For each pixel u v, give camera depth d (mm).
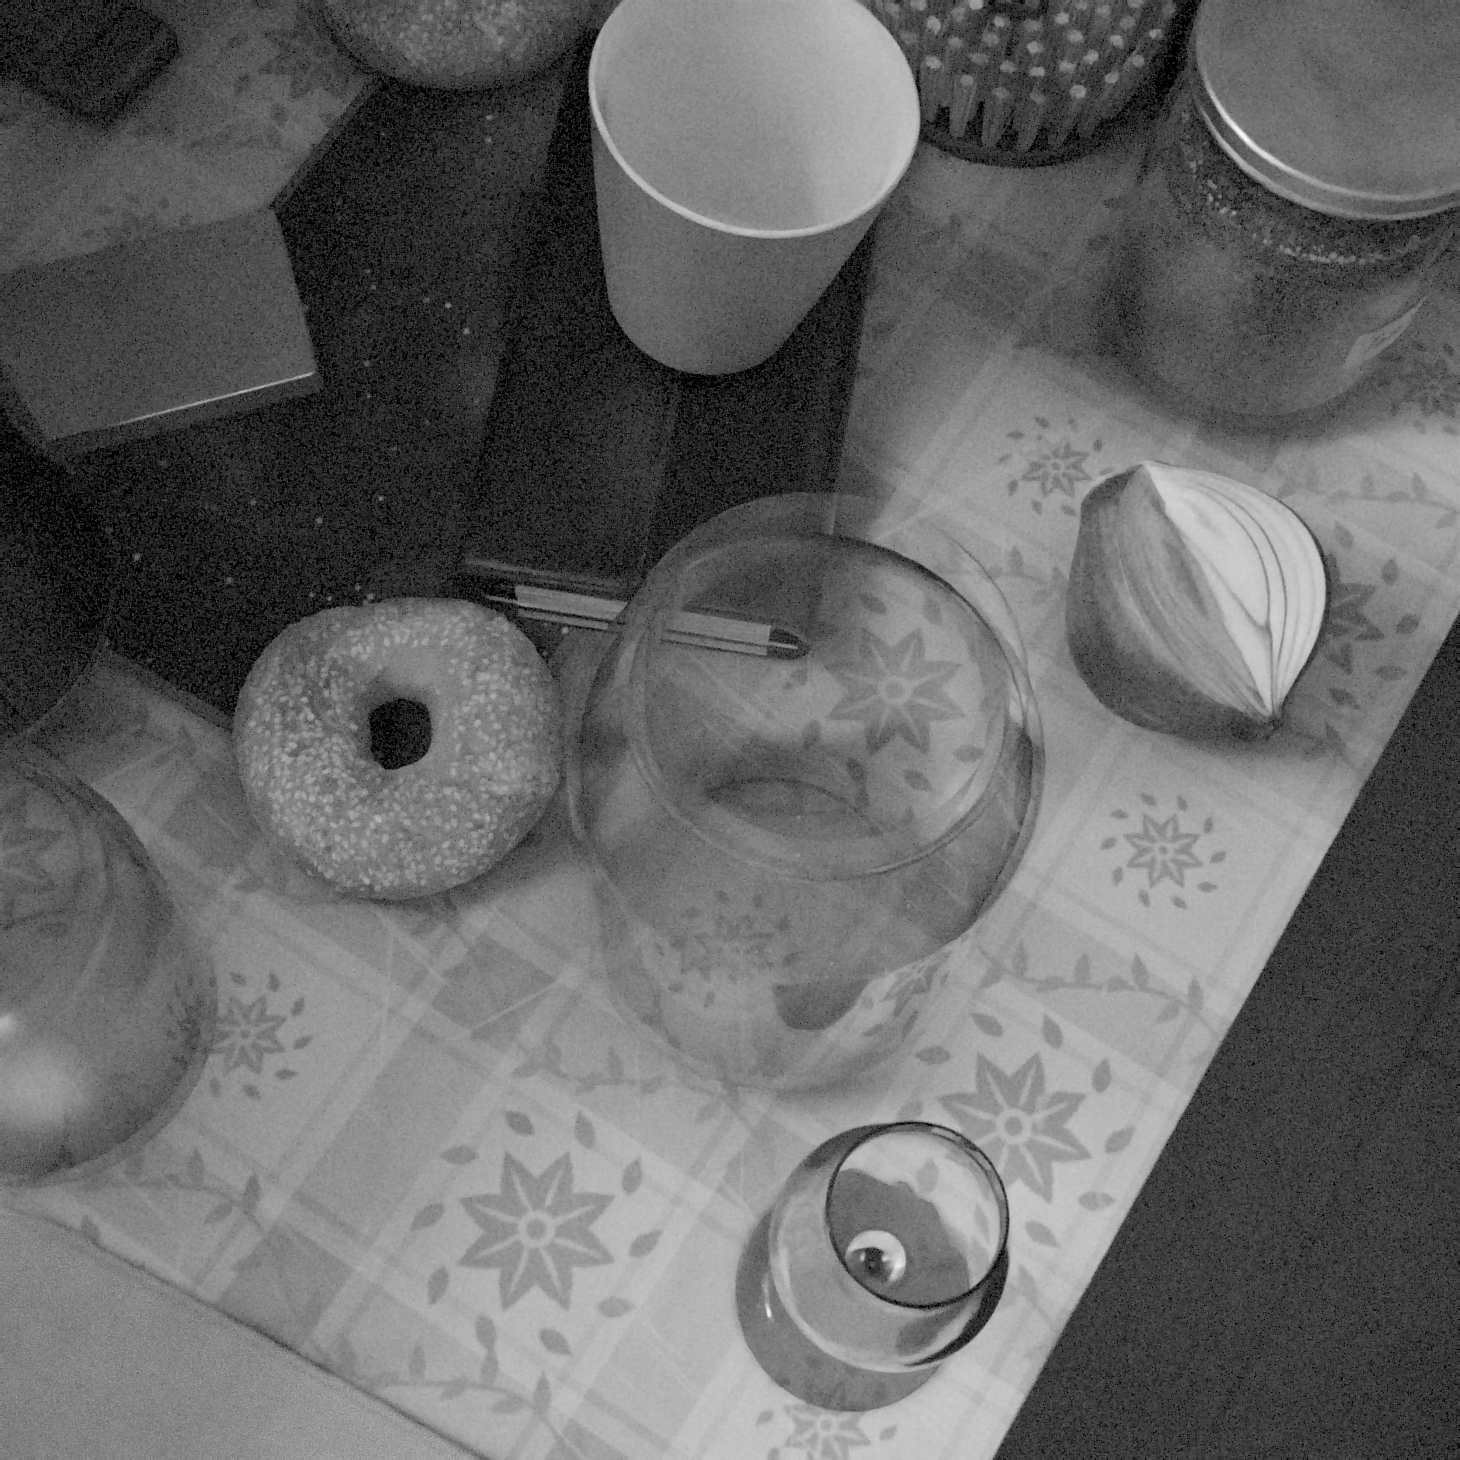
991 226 633
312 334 605
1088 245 632
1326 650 583
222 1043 526
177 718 560
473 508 556
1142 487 547
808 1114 526
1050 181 641
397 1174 515
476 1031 530
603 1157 519
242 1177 513
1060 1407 1286
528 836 551
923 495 596
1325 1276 1324
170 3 652
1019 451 603
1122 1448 1278
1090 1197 521
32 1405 488
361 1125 520
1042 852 556
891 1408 499
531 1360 500
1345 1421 1290
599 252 587
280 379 584
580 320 578
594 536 552
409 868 521
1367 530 598
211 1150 516
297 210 621
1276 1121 1361
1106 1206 520
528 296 581
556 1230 512
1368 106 505
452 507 585
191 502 582
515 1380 498
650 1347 502
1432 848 1440
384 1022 530
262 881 543
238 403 587
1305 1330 1310
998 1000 539
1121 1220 519
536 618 571
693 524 558
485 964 537
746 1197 517
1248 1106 1364
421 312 609
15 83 638
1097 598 527
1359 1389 1298
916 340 616
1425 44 514
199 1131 517
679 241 497
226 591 572
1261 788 566
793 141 557
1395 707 577
